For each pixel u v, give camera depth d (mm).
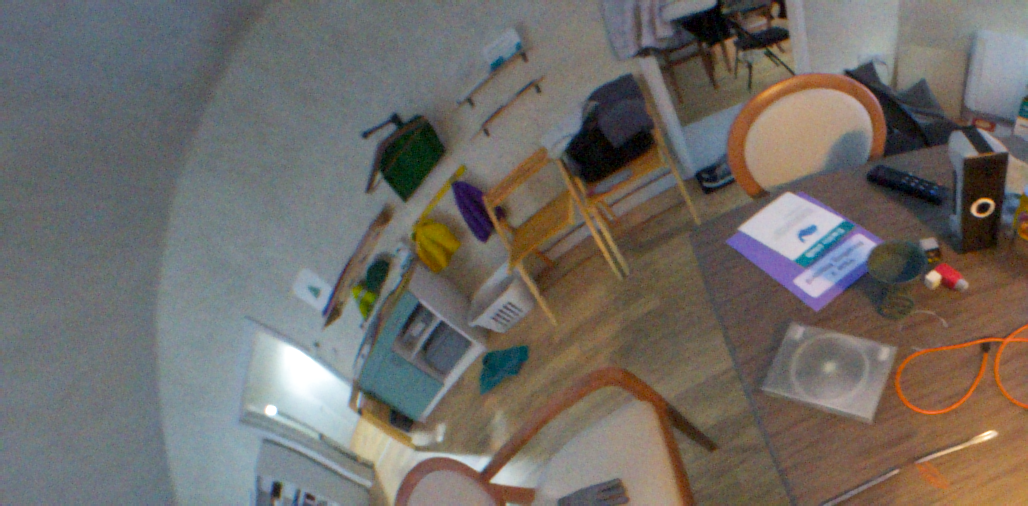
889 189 762
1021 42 1154
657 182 1655
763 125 703
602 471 899
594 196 1177
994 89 1531
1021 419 654
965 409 656
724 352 1501
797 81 640
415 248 697
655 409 980
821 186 765
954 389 663
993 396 661
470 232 1037
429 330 1086
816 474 633
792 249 713
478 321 1315
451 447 1429
